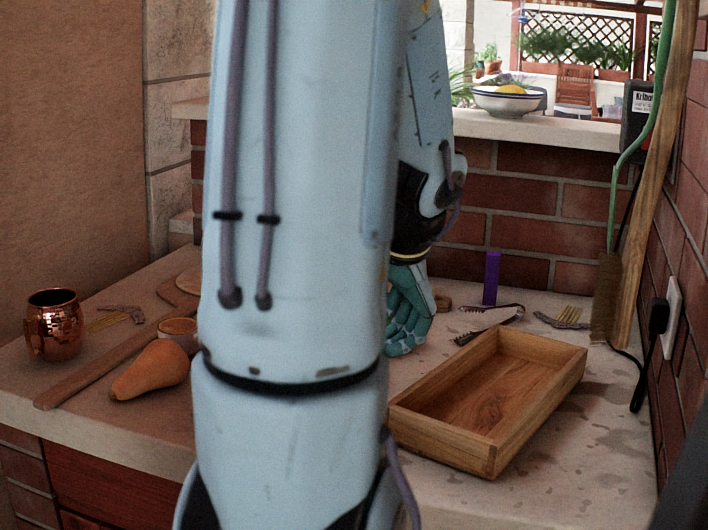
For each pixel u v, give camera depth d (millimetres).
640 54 8229
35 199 1246
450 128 591
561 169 1260
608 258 689
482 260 1359
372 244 338
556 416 891
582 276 1303
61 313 963
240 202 326
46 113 1240
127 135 1507
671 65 602
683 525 184
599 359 1052
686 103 902
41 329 957
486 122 1226
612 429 855
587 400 930
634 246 653
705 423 179
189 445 810
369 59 320
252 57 315
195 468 395
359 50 317
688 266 778
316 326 330
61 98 1275
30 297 991
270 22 305
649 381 965
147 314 1181
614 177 748
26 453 978
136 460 840
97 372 950
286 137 315
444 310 1223
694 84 825
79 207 1380
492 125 1224
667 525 195
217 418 343
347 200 327
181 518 378
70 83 1293
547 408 864
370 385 354
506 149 1283
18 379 931
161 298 1253
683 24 584
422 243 686
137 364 909
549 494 729
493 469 745
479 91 1239
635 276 648
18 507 1029
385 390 375
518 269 1341
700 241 723
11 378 932
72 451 936
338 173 323
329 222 325
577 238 1286
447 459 780
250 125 320
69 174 1335
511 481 755
